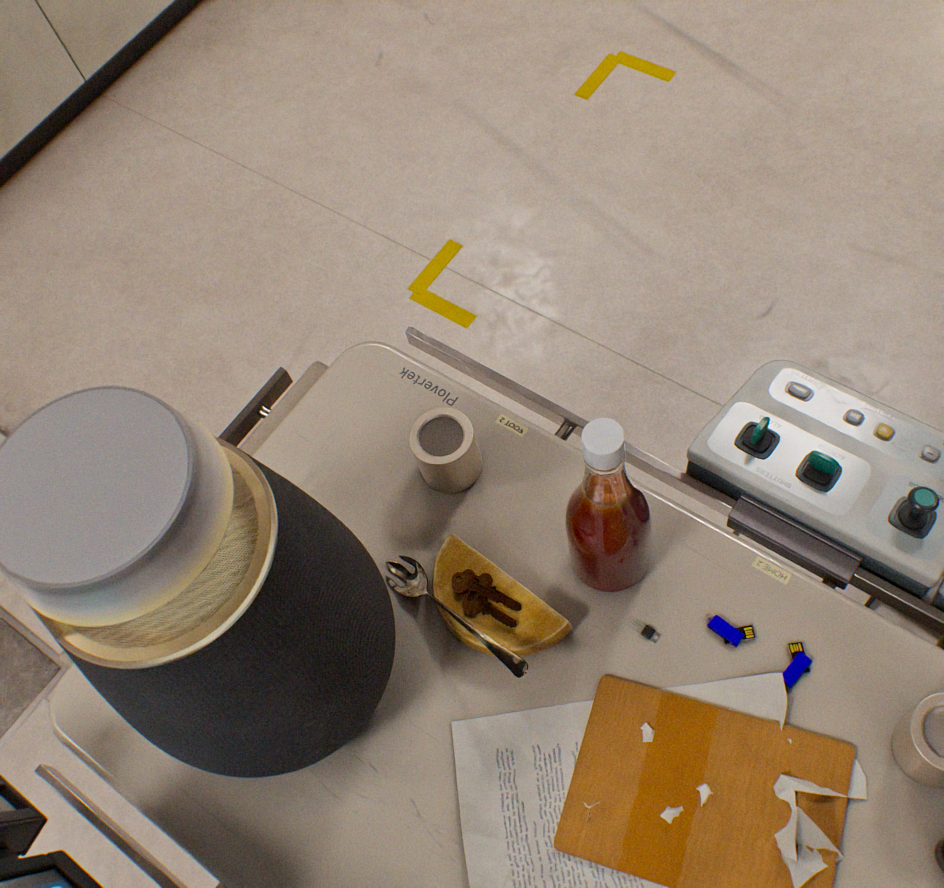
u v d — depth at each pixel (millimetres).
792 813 782
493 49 2381
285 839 832
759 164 2111
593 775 818
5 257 2284
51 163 2407
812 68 2216
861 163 2076
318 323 2075
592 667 863
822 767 796
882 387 1832
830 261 1974
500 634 860
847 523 881
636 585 892
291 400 1057
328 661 695
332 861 819
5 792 836
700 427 1845
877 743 803
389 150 2275
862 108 2143
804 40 2258
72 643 609
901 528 873
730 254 2015
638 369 1920
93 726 900
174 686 619
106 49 2378
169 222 2265
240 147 2344
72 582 527
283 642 646
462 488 954
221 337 2093
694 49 2291
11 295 2228
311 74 2426
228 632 604
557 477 952
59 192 2357
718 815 791
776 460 921
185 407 2023
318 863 819
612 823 799
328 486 981
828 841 760
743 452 928
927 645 835
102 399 579
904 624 1630
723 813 791
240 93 2430
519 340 1988
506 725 850
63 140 2439
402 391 1020
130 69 2526
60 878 777
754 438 911
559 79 2305
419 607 910
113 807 1668
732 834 783
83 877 789
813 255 1986
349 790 843
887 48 2213
